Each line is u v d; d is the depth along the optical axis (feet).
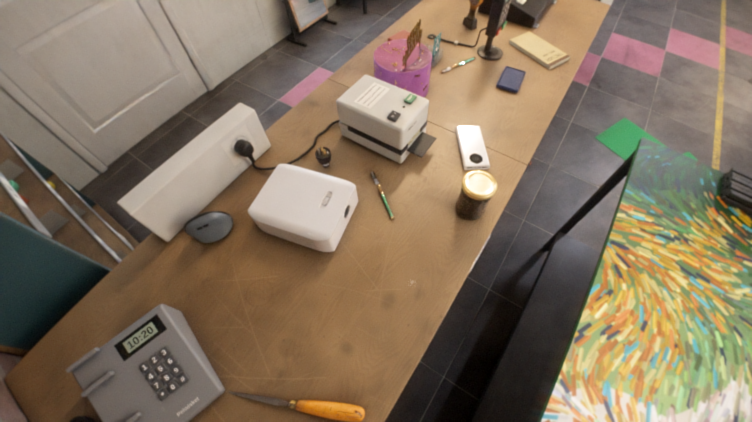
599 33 9.305
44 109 5.319
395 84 2.860
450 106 3.042
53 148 5.718
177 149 7.033
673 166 3.101
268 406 1.766
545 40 3.632
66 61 5.289
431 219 2.395
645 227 2.743
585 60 8.568
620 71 8.316
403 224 2.376
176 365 1.737
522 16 3.717
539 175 6.493
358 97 2.509
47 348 1.914
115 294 2.112
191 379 1.741
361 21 9.716
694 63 8.559
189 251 2.281
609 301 2.411
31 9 4.525
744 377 2.087
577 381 2.127
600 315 2.358
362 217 2.412
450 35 3.692
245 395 1.786
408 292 2.108
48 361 1.872
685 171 3.067
